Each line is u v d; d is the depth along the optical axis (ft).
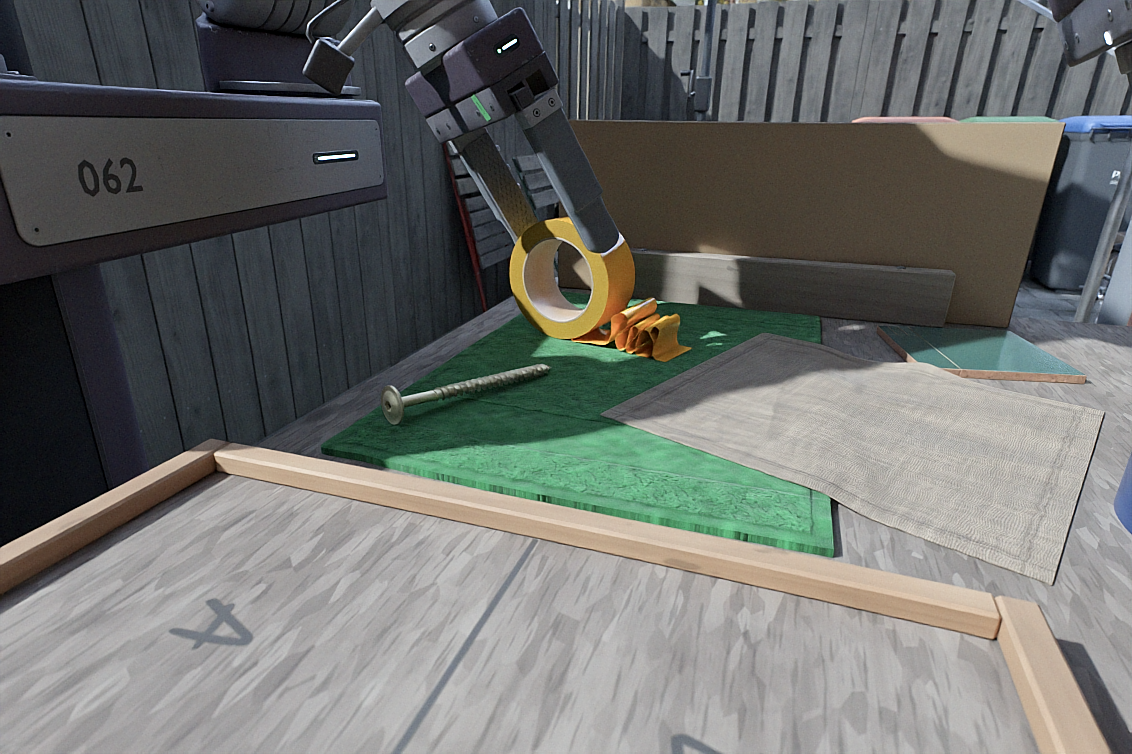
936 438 1.218
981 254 1.836
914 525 0.956
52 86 0.992
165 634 0.690
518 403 1.309
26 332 1.842
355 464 1.101
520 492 1.007
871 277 1.883
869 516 0.972
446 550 0.823
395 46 8.389
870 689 0.637
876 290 1.891
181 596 0.743
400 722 0.593
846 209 1.902
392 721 0.594
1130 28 0.746
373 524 0.873
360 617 0.713
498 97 1.335
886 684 0.643
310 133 1.583
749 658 0.668
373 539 0.842
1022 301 13.538
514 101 1.352
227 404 6.557
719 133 1.940
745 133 1.918
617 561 0.807
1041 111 15.457
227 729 0.586
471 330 1.794
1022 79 15.463
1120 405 1.384
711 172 1.982
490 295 11.973
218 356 6.378
